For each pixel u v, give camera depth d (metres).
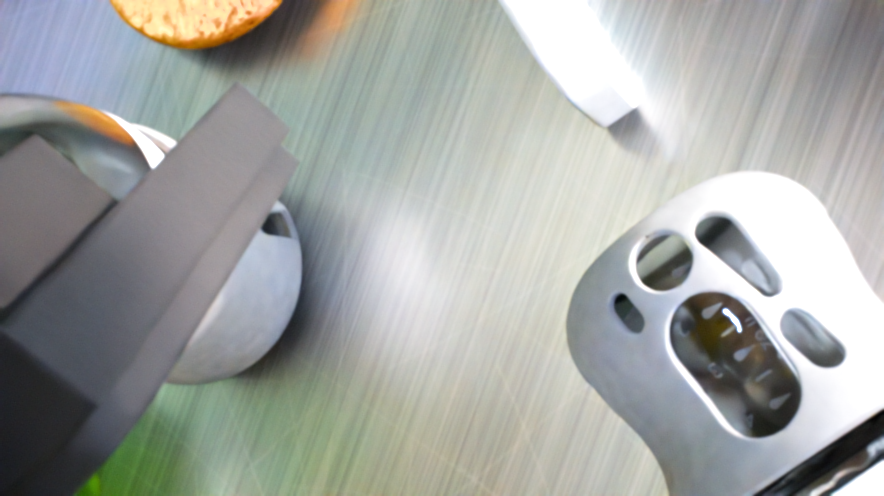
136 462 0.356
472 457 0.318
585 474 0.306
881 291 0.285
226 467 0.344
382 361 0.331
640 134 0.312
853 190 0.291
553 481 0.309
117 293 0.053
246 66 0.360
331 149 0.345
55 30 0.389
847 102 0.294
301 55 0.353
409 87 0.339
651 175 0.310
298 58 0.353
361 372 0.333
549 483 0.309
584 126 0.318
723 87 0.306
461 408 0.320
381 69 0.343
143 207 0.059
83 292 0.051
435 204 0.331
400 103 0.339
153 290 0.055
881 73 0.292
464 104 0.332
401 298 0.331
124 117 0.374
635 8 0.317
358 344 0.334
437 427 0.322
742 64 0.305
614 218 0.312
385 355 0.331
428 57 0.338
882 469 0.219
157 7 0.351
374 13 0.346
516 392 0.315
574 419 0.309
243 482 0.342
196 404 0.351
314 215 0.345
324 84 0.349
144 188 0.060
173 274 0.057
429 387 0.325
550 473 0.309
